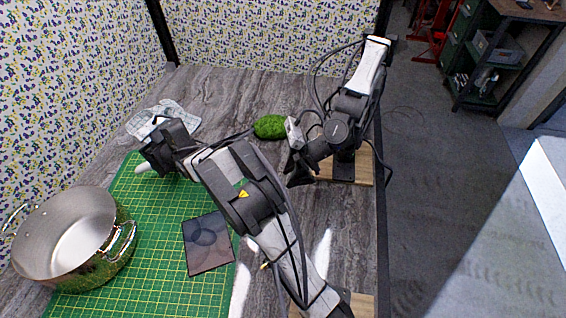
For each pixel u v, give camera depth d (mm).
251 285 617
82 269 530
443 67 2601
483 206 1742
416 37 3287
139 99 1063
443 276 1459
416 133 2200
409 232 1636
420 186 1857
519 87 2047
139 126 955
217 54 1181
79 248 668
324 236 694
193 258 651
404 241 1599
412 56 3022
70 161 788
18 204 651
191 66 1241
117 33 897
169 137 588
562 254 1513
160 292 603
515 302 1356
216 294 601
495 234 1611
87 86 812
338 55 1081
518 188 1831
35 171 685
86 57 792
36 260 599
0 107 584
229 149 411
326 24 992
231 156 418
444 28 3188
